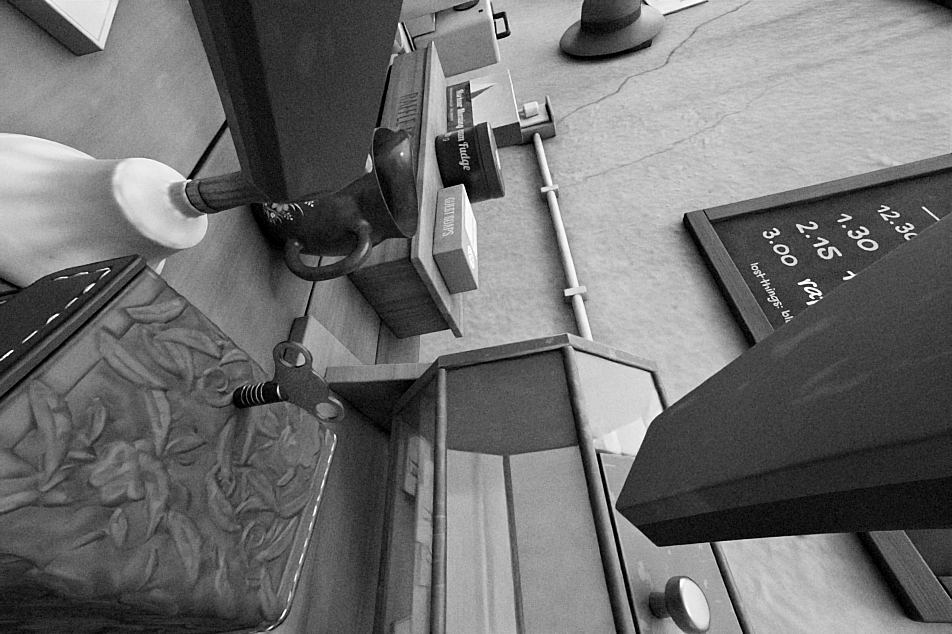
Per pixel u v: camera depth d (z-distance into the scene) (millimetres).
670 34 1242
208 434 149
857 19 1047
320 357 357
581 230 846
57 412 109
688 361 628
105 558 114
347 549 343
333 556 324
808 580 455
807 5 1143
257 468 168
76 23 216
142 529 124
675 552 230
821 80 946
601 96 1132
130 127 246
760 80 1002
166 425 135
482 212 954
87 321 120
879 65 927
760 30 1131
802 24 1096
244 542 156
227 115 59
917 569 429
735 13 1217
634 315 698
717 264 694
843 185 731
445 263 498
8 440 100
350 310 464
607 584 200
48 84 212
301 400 166
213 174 300
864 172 764
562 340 283
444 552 225
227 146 320
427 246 474
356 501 370
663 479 50
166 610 131
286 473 184
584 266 787
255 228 332
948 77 854
